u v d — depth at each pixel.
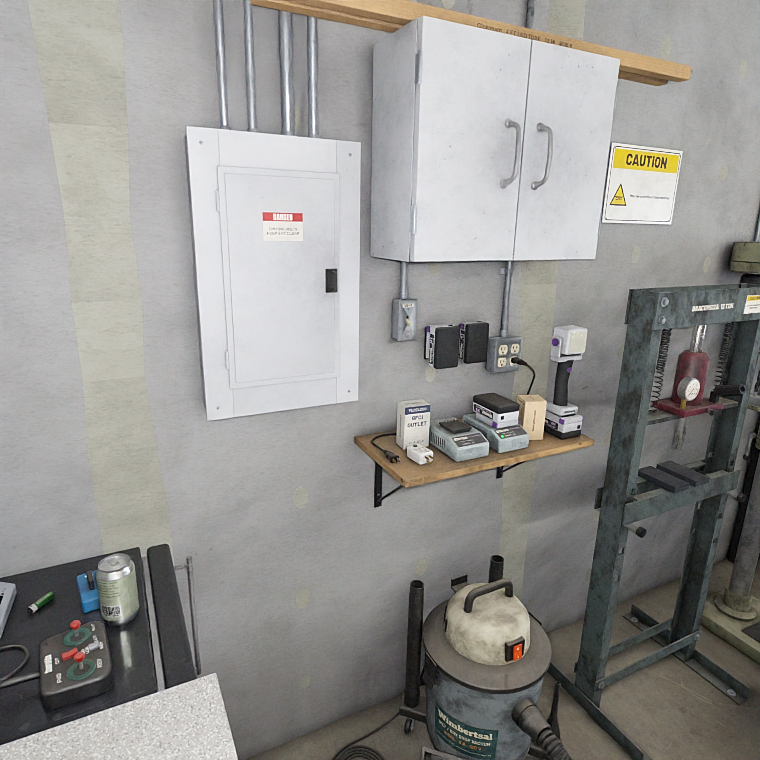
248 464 1.388
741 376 1.766
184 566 1.268
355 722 1.755
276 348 1.236
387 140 1.224
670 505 1.676
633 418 1.531
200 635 1.451
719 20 1.743
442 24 1.071
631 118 1.679
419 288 1.487
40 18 0.981
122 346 1.182
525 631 1.480
